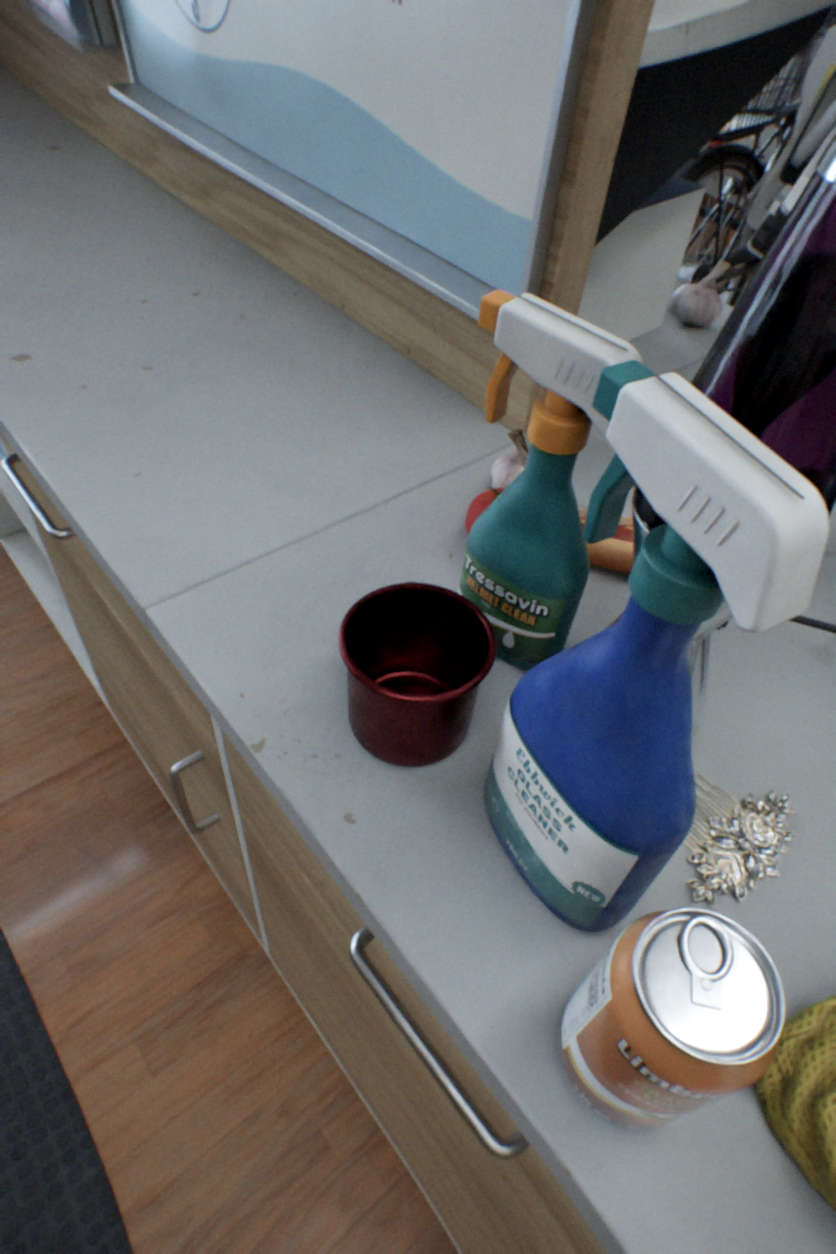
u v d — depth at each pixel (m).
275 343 0.782
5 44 1.264
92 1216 0.997
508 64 0.521
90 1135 1.049
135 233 0.944
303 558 0.572
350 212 0.715
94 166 1.087
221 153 0.805
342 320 0.823
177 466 0.637
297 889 0.709
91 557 0.800
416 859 0.418
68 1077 1.095
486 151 0.567
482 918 0.398
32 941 1.217
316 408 0.708
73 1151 1.037
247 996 1.183
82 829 1.350
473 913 0.400
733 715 0.497
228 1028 1.151
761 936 0.400
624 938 0.292
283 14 0.681
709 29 0.533
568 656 0.324
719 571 0.233
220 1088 1.097
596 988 0.298
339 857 0.416
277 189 0.744
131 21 0.895
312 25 0.657
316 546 0.582
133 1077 1.100
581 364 0.363
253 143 0.803
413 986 0.396
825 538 0.220
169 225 0.966
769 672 0.524
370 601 0.440
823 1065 0.339
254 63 0.743
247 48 0.742
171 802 1.262
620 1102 0.306
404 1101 0.762
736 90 0.622
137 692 0.988
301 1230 0.997
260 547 0.578
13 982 1.172
